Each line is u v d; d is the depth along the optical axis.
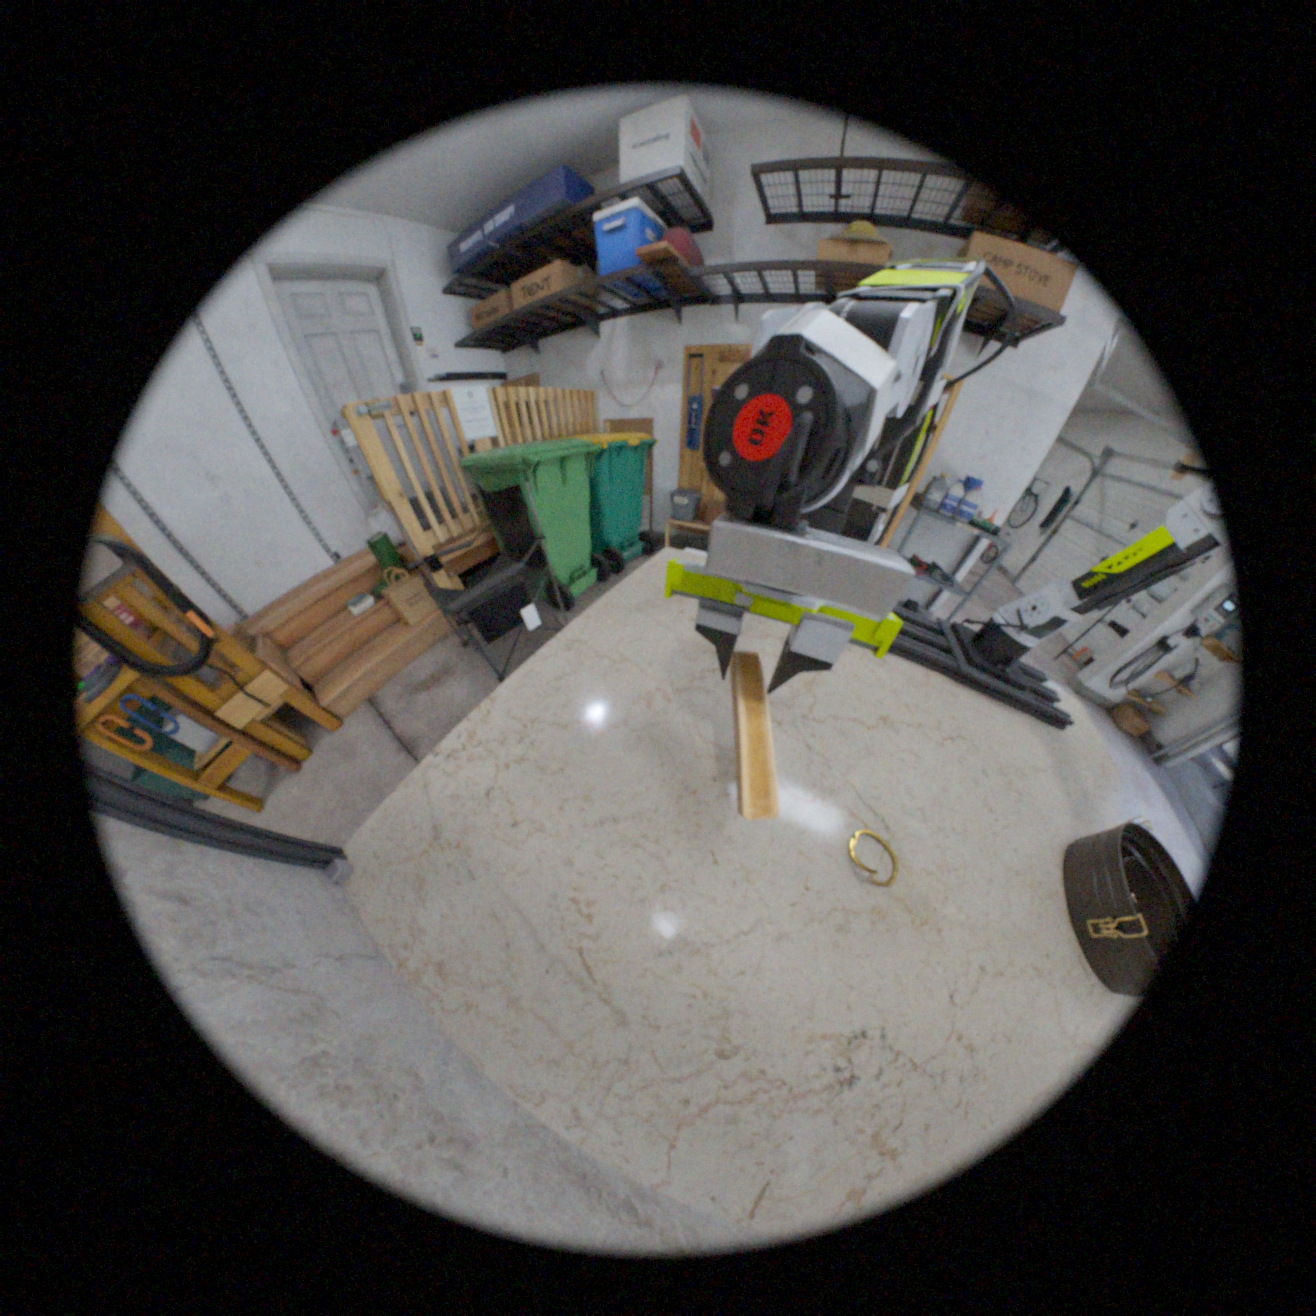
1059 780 0.227
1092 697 1.232
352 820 0.823
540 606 1.903
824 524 0.133
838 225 0.556
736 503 0.105
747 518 0.106
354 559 1.476
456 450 1.976
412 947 0.149
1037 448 0.776
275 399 0.703
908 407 0.187
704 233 0.802
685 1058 0.116
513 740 0.300
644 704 0.341
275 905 0.094
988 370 0.703
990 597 2.456
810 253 0.719
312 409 0.909
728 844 0.229
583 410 1.833
